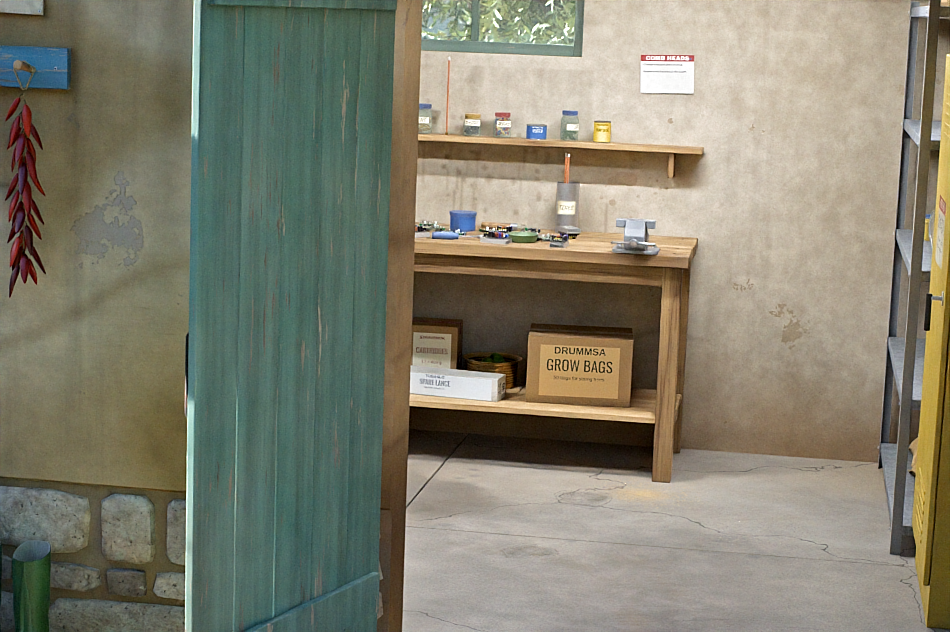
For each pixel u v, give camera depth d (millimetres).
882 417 7666
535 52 7853
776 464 7712
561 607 5765
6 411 4947
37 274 4876
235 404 4159
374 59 4514
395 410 4801
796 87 7633
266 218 4188
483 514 6787
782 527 6762
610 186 7816
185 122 4751
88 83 4778
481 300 7976
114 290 4847
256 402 4230
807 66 7614
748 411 7861
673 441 7368
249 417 4212
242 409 4185
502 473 7394
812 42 7598
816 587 6061
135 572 4961
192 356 4015
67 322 4881
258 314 4200
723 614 5754
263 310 4216
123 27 4742
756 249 7755
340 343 4516
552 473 7424
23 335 4907
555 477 7363
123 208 4811
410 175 4799
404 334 4851
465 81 7848
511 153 7863
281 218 4243
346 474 4604
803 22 7592
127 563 4980
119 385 4883
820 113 7633
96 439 4916
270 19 4119
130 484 4919
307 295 4367
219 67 3975
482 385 7506
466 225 7686
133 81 4758
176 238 4800
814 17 7582
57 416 4925
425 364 7771
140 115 4768
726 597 5924
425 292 8009
